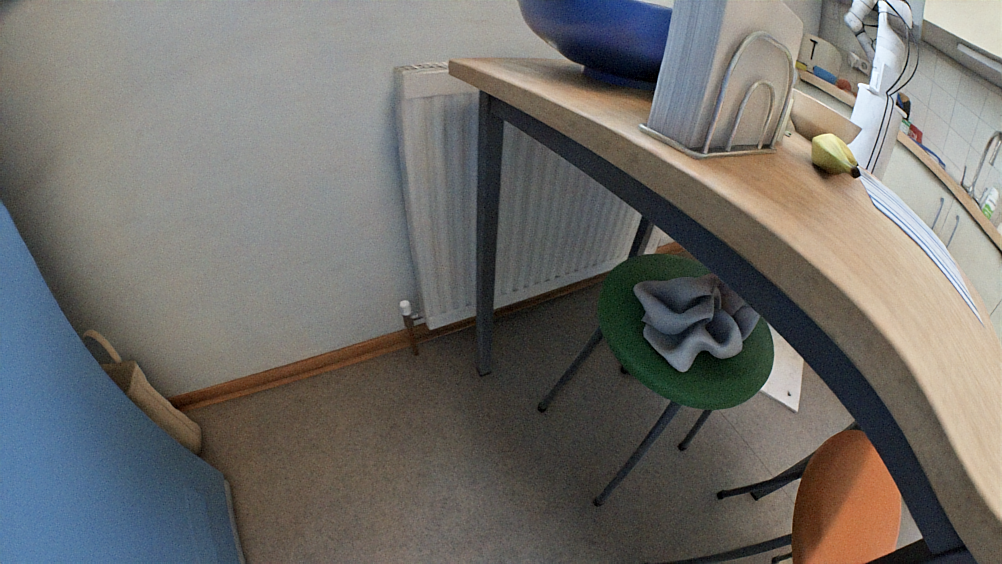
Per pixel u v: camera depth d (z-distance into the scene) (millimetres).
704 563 391
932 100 459
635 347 444
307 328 776
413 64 528
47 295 126
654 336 451
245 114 432
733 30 139
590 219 871
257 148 480
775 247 134
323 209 620
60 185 199
